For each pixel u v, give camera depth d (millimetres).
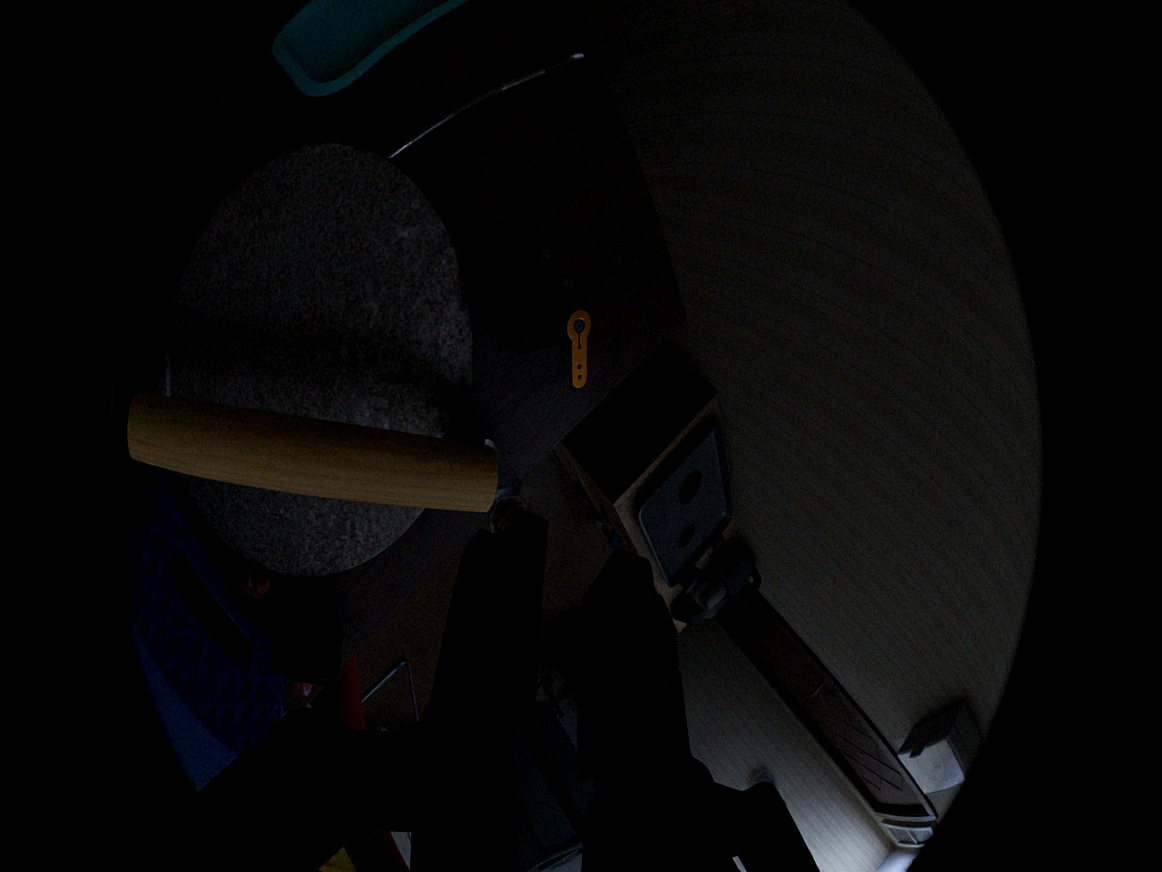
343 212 126
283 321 130
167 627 67
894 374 294
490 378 221
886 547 435
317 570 194
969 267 113
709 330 635
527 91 149
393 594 247
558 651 1706
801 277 367
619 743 50
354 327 155
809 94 183
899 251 204
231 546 147
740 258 450
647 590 68
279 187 97
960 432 209
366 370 168
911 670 433
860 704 742
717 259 495
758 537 948
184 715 53
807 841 1138
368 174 124
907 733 476
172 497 108
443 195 159
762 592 1147
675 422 743
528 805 1218
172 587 86
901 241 195
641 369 875
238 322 111
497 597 57
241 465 94
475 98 135
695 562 946
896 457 346
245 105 52
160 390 74
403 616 1264
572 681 1583
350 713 627
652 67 317
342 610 226
